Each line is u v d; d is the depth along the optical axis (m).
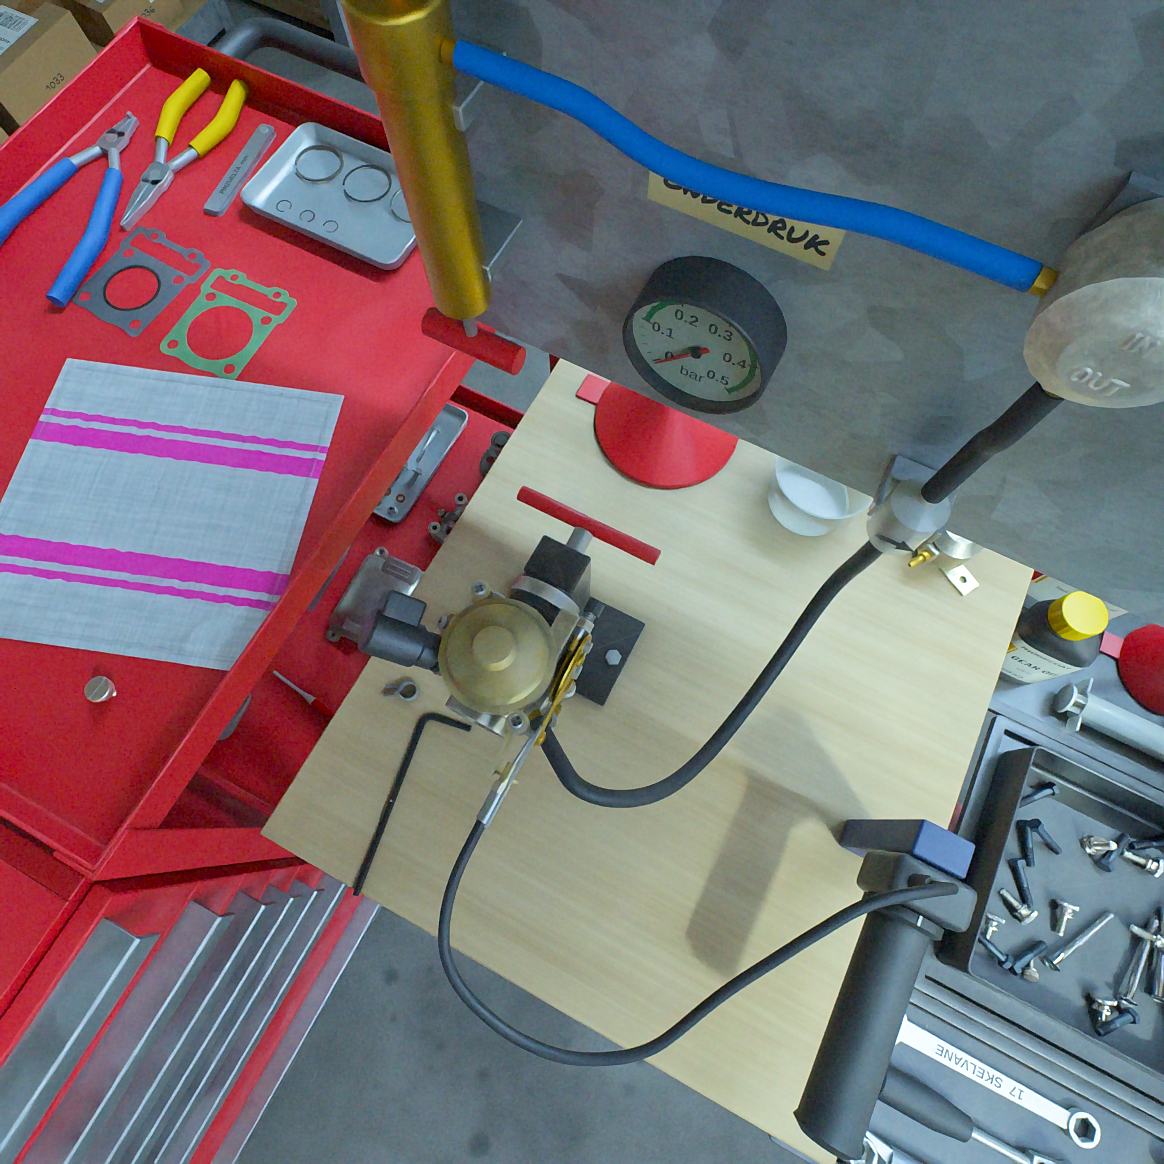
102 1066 0.484
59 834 0.402
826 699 0.499
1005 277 0.174
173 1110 0.607
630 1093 1.104
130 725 0.438
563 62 0.217
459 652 0.325
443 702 0.495
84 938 0.417
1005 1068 0.616
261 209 0.549
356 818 0.469
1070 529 0.292
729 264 0.254
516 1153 1.077
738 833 0.469
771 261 0.245
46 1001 0.409
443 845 0.465
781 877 0.461
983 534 0.322
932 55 0.170
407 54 0.192
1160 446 0.236
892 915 0.358
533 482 0.550
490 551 0.531
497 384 1.513
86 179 0.577
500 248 0.279
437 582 0.523
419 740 0.486
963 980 0.637
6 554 0.471
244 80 0.596
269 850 0.586
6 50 1.458
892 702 0.499
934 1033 0.624
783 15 0.177
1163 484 0.249
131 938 0.420
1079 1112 0.597
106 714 0.440
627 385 0.353
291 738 0.787
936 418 0.273
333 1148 1.076
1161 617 0.313
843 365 0.272
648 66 0.205
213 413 0.507
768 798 0.477
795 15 0.176
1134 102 0.159
